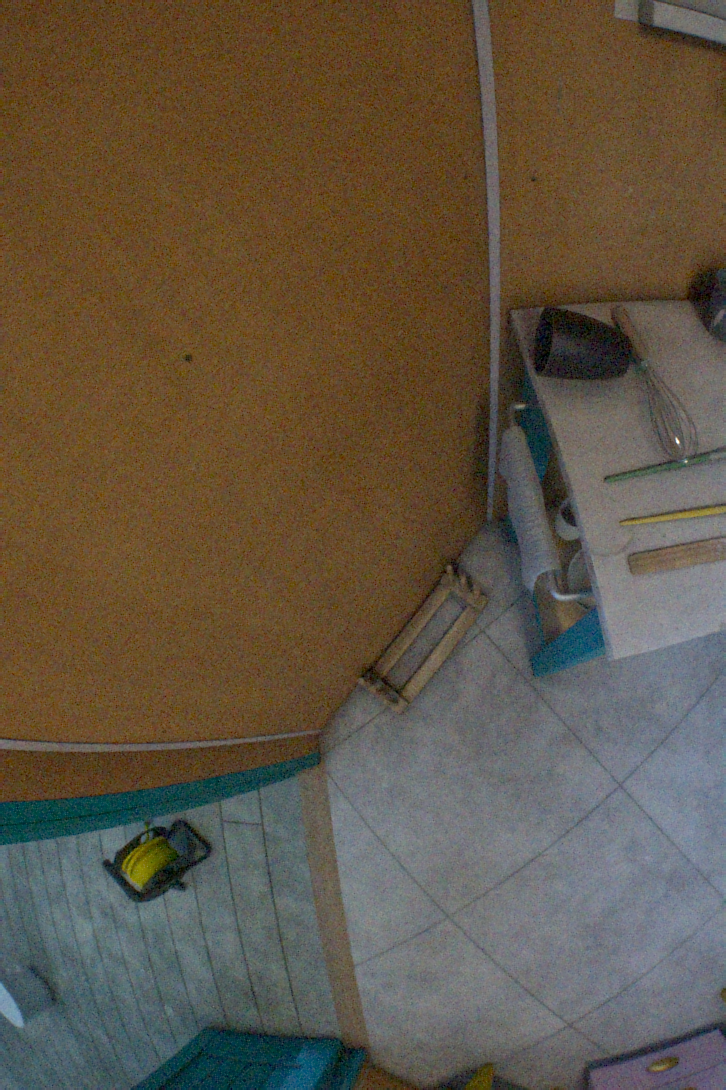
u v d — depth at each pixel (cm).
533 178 40.4
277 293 30.7
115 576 31.9
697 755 94.1
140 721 43.9
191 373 28.7
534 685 111.0
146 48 11.1
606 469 47.0
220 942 86.1
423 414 62.2
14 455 19.7
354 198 30.2
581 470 47.4
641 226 45.7
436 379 59.4
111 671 36.2
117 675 37.2
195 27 11.9
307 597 64.0
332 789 106.3
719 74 23.3
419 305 46.4
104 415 24.4
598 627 50.8
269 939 86.7
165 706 47.0
